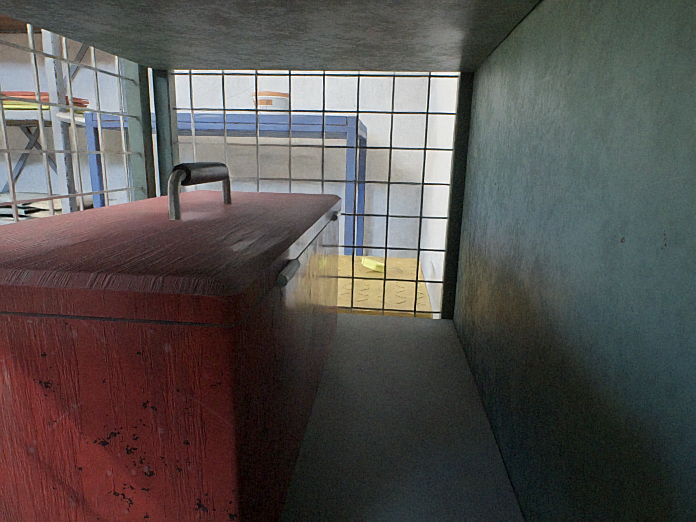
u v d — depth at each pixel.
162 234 0.289
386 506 0.320
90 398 0.204
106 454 0.210
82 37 0.476
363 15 0.379
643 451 0.177
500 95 0.452
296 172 1.832
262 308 0.236
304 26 0.416
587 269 0.235
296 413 0.353
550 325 0.285
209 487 0.209
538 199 0.320
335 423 0.419
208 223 0.339
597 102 0.233
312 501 0.323
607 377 0.209
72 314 0.192
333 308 0.604
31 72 1.846
